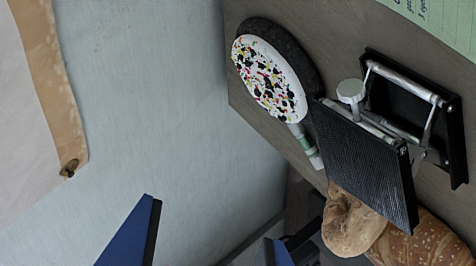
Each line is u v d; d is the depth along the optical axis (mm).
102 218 1006
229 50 877
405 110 666
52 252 977
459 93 598
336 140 645
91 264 1072
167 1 795
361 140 612
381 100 686
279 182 1341
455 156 636
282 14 738
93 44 761
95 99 824
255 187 1283
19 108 736
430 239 720
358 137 612
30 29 660
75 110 795
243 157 1173
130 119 895
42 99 751
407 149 592
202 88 958
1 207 819
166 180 1055
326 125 643
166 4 797
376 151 603
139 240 146
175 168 1050
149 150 971
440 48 583
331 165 680
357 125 607
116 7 747
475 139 617
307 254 1050
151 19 797
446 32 566
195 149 1052
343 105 654
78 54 756
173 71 889
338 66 716
